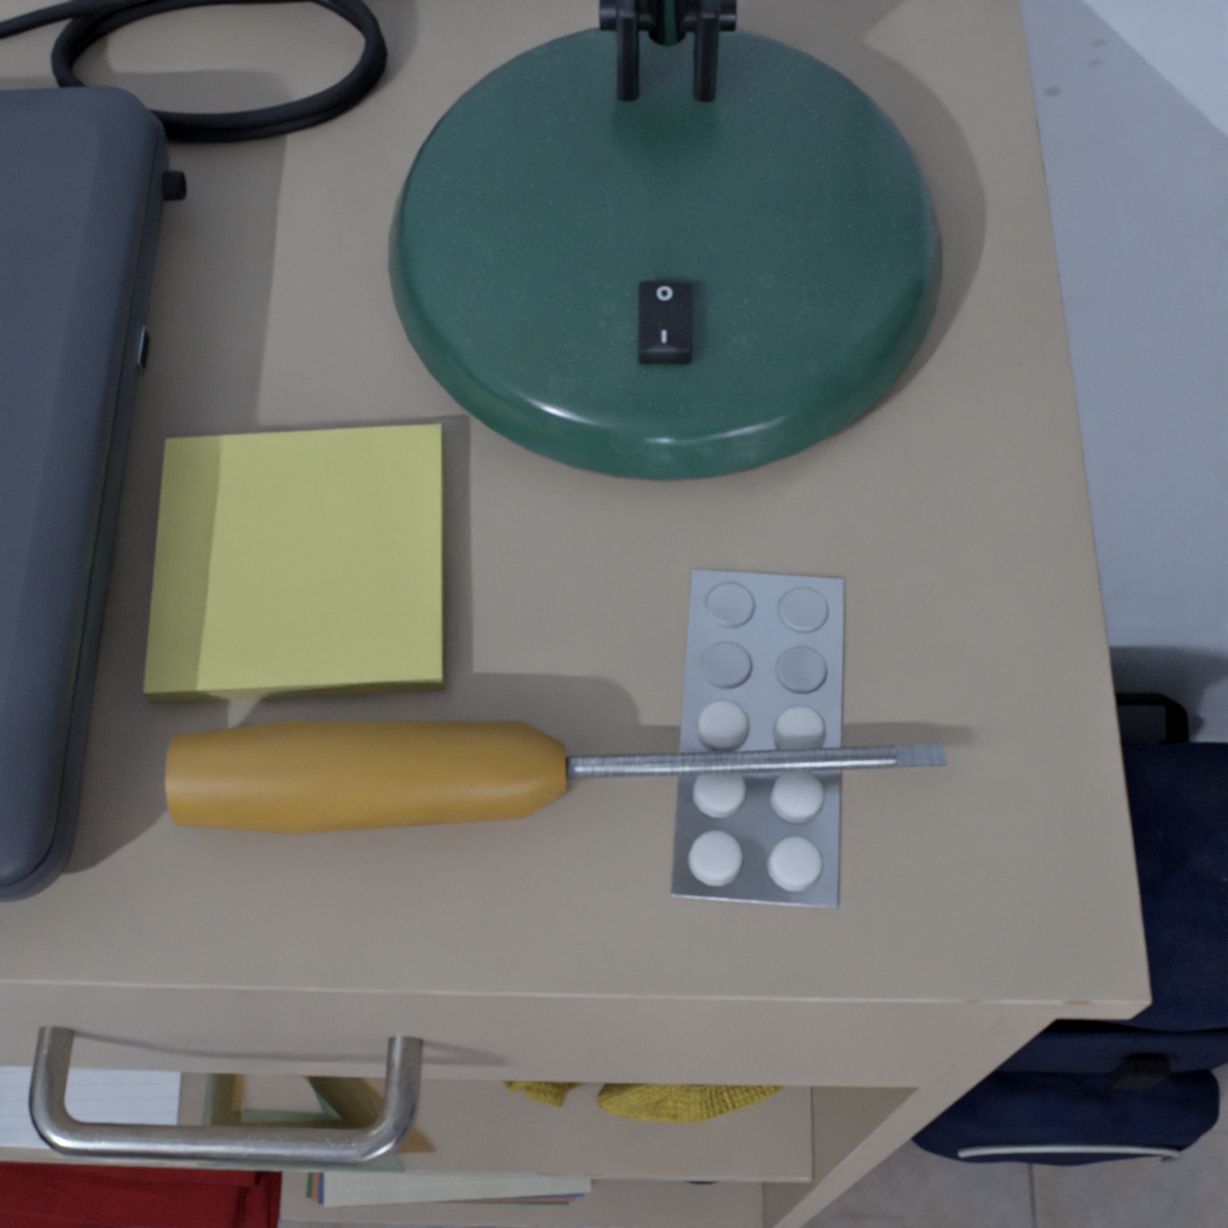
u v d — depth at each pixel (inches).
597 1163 33.51
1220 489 32.91
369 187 18.53
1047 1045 36.98
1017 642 15.82
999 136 18.73
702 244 16.60
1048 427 16.93
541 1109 34.02
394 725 14.59
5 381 15.73
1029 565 16.20
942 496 16.57
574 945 14.56
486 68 19.33
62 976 14.50
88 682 15.08
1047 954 14.44
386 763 14.32
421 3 19.84
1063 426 16.93
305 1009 15.96
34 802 13.86
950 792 15.14
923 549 16.30
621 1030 16.55
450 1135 33.81
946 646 15.82
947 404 17.07
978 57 19.29
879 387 16.66
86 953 14.59
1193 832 36.26
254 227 18.30
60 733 14.33
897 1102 22.83
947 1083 20.66
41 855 13.91
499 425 16.57
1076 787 15.14
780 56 18.10
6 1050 18.75
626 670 15.76
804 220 16.80
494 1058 18.25
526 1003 14.66
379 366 17.41
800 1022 15.99
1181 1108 42.30
